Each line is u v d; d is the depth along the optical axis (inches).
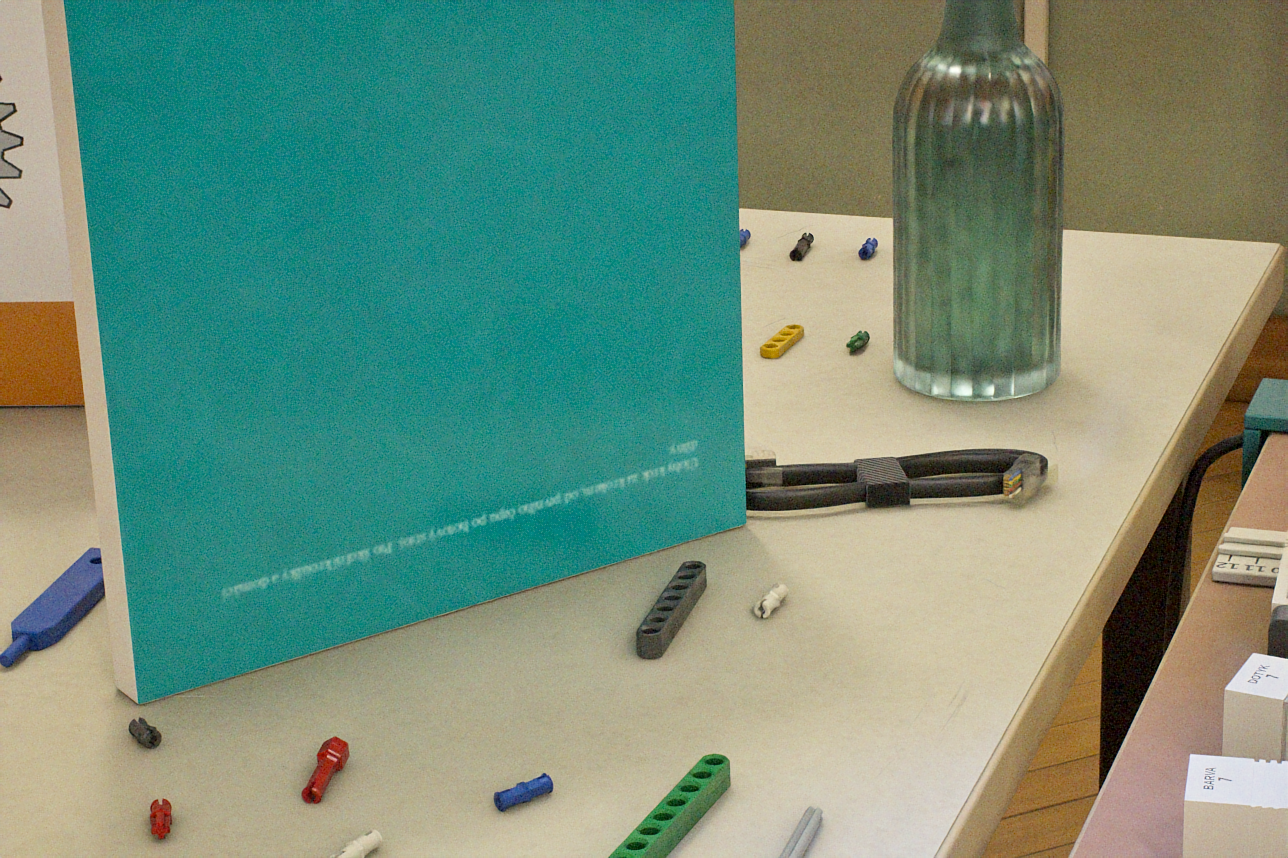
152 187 29.08
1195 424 38.83
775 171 127.46
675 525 34.31
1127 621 46.42
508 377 32.30
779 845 27.21
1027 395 39.25
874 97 124.64
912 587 33.02
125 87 28.61
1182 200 121.29
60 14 28.13
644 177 32.66
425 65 30.57
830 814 27.77
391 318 31.17
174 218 29.31
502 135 31.38
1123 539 34.44
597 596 33.09
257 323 30.21
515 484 32.75
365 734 29.82
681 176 32.97
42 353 39.85
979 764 28.68
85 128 28.47
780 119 126.54
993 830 28.92
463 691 30.75
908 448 37.42
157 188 29.11
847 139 125.74
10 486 37.22
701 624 32.22
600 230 32.50
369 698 30.66
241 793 28.64
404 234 30.98
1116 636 46.58
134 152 28.85
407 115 30.61
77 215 28.94
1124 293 43.55
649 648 31.31
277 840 27.66
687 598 32.35
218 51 29.10
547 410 32.74
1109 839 27.11
